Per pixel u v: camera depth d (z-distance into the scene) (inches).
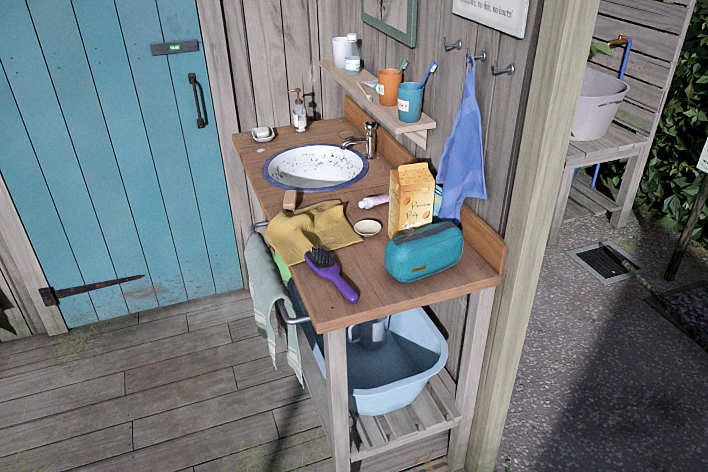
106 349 89.55
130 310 95.25
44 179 78.14
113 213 84.64
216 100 80.99
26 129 73.95
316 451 72.85
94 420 77.53
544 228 46.75
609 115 101.73
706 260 107.40
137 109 77.61
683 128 112.75
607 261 107.44
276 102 85.36
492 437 63.21
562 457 71.31
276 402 79.86
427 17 55.42
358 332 75.17
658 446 72.30
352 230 57.93
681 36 95.06
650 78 100.61
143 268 91.73
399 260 48.07
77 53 71.06
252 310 97.24
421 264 48.88
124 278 91.27
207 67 78.17
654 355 86.25
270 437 74.83
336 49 74.16
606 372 83.50
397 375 68.50
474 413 63.66
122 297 93.26
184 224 90.05
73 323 92.52
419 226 53.38
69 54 70.78
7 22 66.40
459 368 66.22
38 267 84.86
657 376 82.58
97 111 75.81
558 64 38.04
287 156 75.51
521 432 74.73
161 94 77.68
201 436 75.10
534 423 75.93
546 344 88.83
